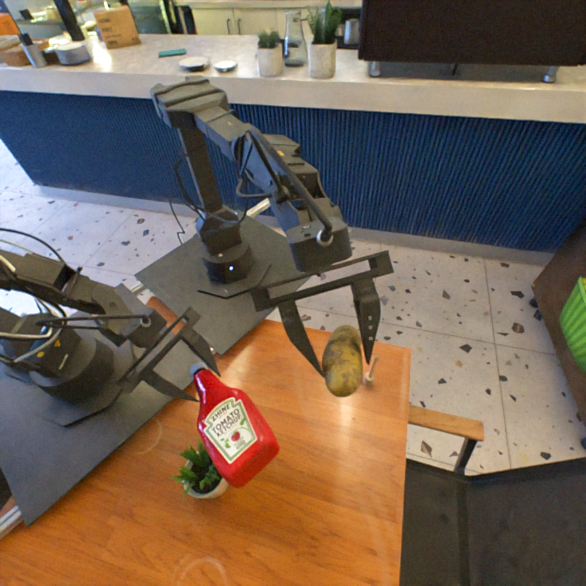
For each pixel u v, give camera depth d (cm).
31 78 176.2
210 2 267.9
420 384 144.4
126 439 61.2
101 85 168.3
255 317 77.4
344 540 51.9
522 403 136.9
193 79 53.8
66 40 234.4
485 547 72.7
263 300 33.7
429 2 113.4
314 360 34.4
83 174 227.2
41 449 60.7
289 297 33.6
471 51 120.3
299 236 25.1
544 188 152.3
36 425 63.6
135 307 81.3
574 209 155.9
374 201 181.7
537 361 148.5
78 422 63.5
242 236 83.9
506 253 186.6
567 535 57.2
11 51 174.6
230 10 270.2
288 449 60.9
